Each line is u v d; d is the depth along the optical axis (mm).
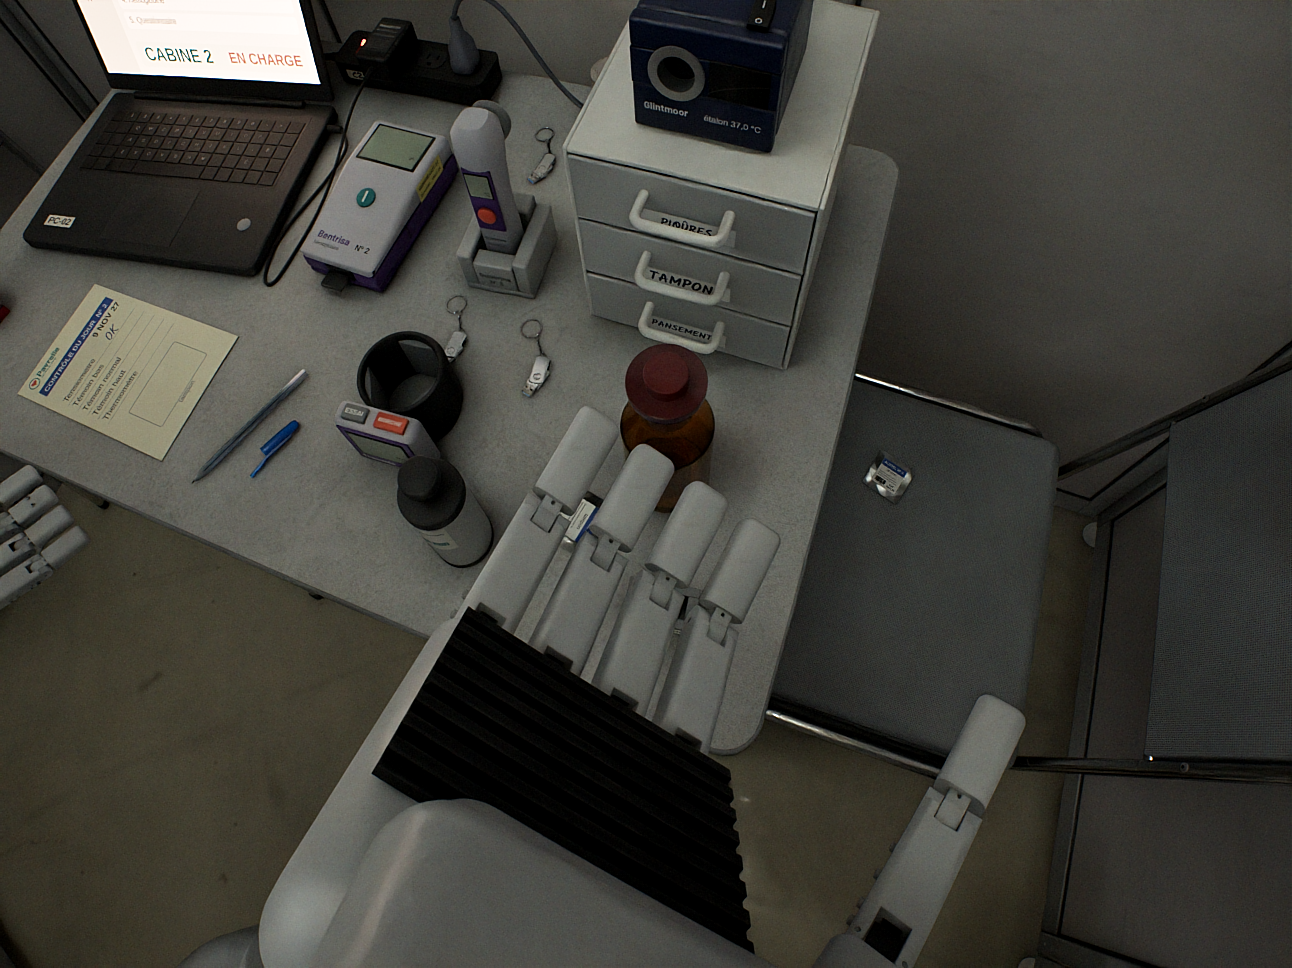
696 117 476
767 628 564
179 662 1350
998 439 907
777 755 1217
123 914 1185
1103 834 978
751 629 565
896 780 1186
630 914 55
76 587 1424
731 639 213
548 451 634
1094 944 914
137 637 1375
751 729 537
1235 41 563
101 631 1385
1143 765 630
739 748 534
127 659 1359
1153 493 1113
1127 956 838
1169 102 629
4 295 759
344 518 625
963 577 846
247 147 788
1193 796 817
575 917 52
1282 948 625
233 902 1183
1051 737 1189
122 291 744
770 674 551
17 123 1189
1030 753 1182
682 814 144
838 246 694
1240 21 549
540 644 183
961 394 1138
